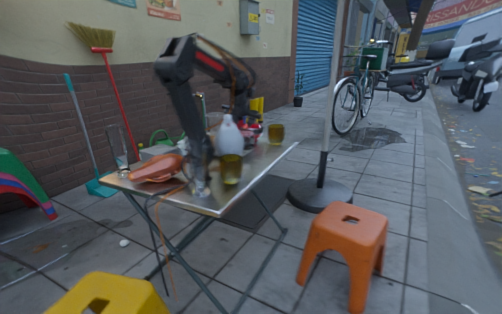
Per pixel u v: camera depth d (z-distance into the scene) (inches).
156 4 91.25
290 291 45.27
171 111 109.87
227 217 65.81
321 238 40.61
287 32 183.77
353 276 38.99
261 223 63.37
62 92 72.75
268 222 63.70
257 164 40.18
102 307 35.96
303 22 215.22
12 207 69.81
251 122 40.29
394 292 44.58
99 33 75.38
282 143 49.44
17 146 67.73
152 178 33.90
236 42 136.64
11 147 67.04
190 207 29.63
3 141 65.96
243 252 54.20
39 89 68.84
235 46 136.75
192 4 105.10
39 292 45.39
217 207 28.94
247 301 43.62
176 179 35.58
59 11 70.48
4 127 65.67
